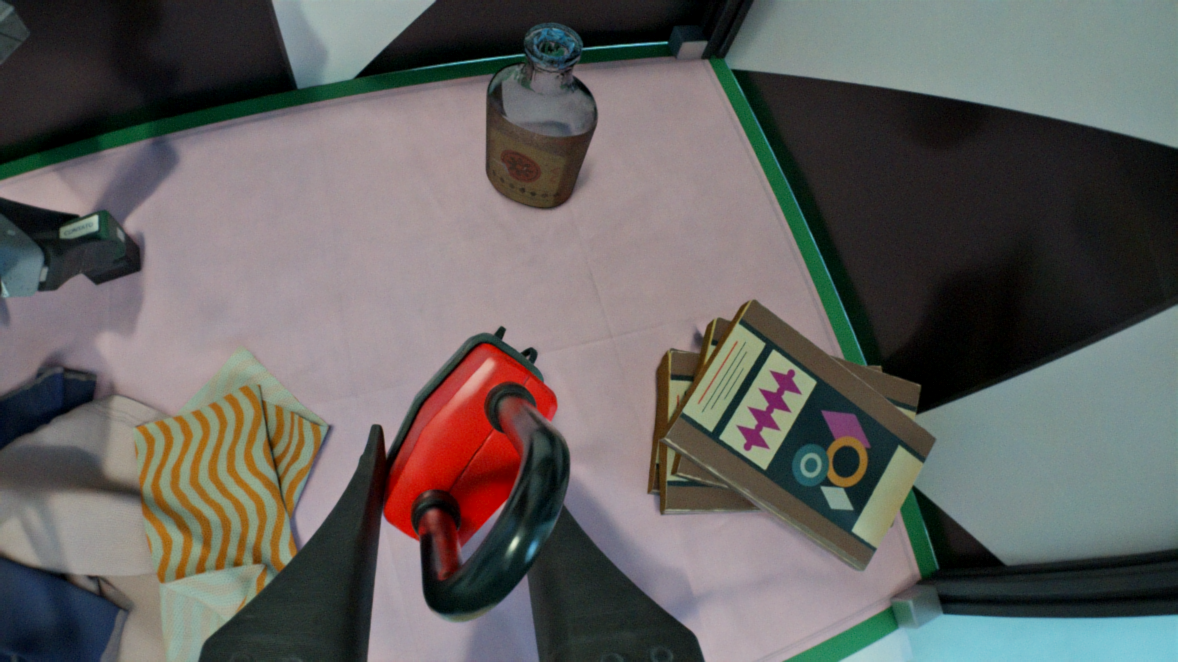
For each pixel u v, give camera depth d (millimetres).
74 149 467
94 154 467
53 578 306
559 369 464
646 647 106
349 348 444
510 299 480
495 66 570
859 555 374
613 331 483
